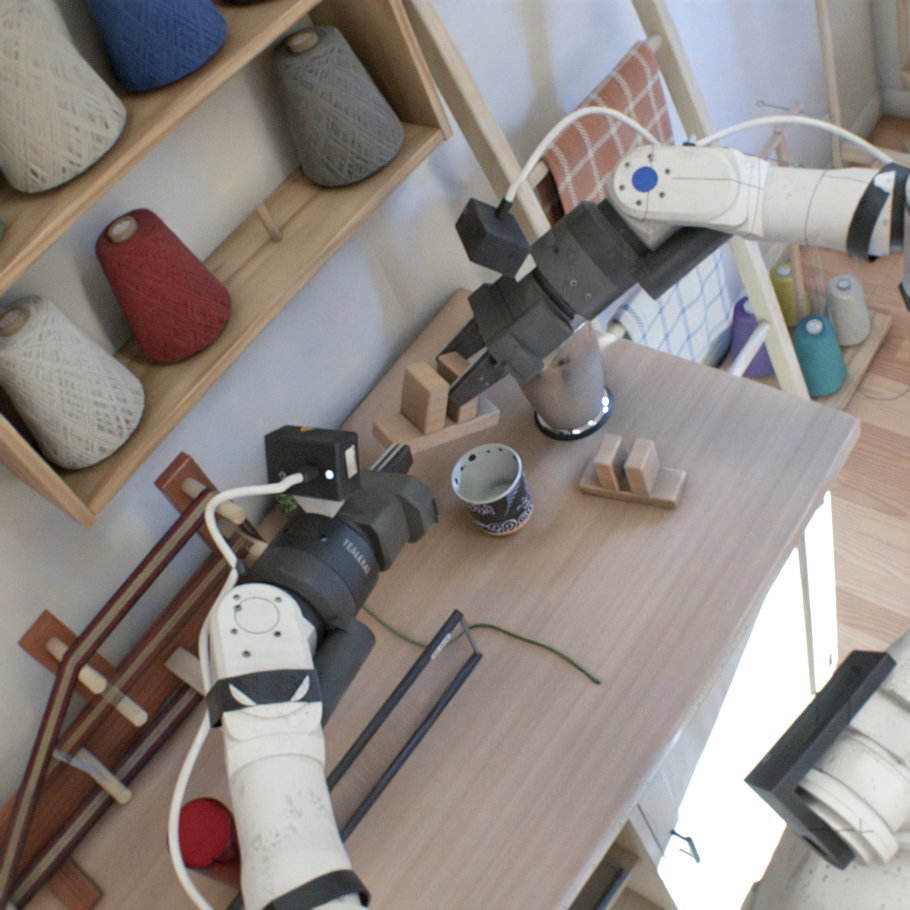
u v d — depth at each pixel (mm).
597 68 1668
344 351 1434
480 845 1027
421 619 1219
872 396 2178
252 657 693
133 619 1288
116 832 1158
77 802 1169
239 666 685
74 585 1200
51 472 956
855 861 468
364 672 1197
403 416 1001
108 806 1117
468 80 1257
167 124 931
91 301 1100
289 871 610
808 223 843
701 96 1591
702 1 1850
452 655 1176
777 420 1235
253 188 1221
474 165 1514
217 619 710
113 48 935
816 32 2271
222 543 766
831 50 2000
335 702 739
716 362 2346
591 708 1085
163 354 1077
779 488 1177
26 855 1128
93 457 1023
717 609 1110
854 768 458
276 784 655
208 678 708
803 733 483
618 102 1460
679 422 1279
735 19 1965
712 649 1083
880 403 2160
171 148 1113
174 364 1096
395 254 1449
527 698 1115
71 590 1198
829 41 1982
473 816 1049
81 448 1007
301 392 1395
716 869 1582
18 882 1077
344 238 1156
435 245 1507
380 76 1206
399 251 1453
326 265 1355
